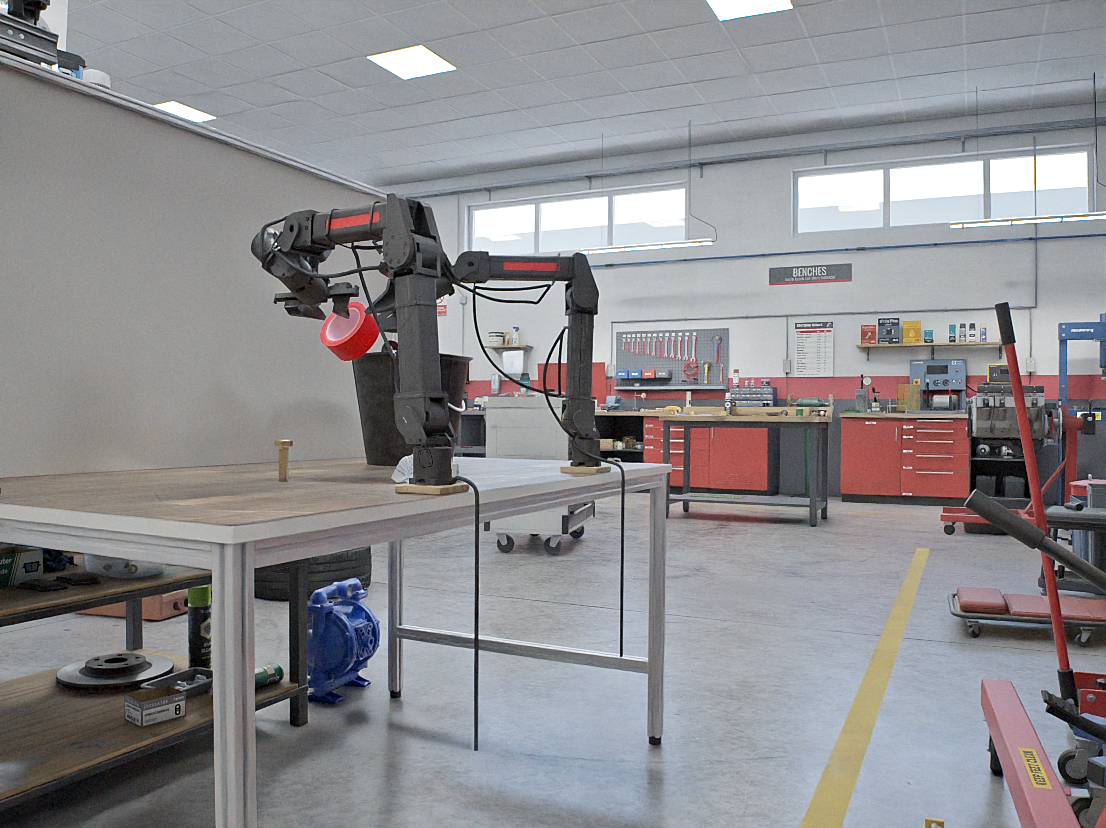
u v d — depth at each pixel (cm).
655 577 226.1
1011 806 186.5
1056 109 854.2
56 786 170.1
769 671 292.0
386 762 212.1
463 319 1148.3
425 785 199.0
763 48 739.5
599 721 243.2
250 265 212.7
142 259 184.6
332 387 240.6
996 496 837.1
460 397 215.3
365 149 1038.2
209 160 200.5
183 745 219.6
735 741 228.0
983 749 220.2
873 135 931.0
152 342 187.3
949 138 889.3
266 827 176.4
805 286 963.0
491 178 1133.0
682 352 1020.2
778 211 975.4
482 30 710.1
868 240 934.1
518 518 535.3
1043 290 861.1
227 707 96.4
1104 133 835.8
